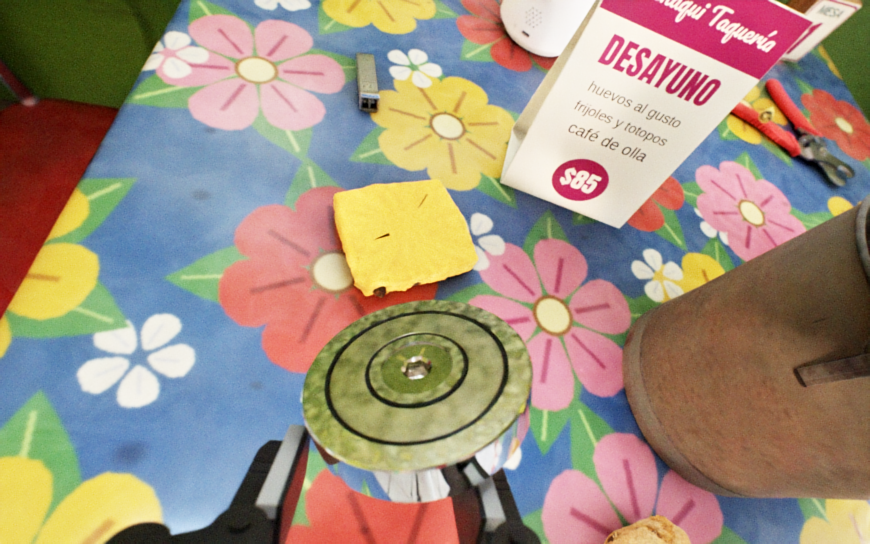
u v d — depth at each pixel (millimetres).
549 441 246
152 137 265
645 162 294
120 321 214
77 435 189
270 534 101
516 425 118
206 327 224
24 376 193
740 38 230
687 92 255
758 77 242
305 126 302
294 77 320
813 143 472
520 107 377
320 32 350
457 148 333
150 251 234
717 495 259
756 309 199
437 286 272
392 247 254
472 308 162
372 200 266
